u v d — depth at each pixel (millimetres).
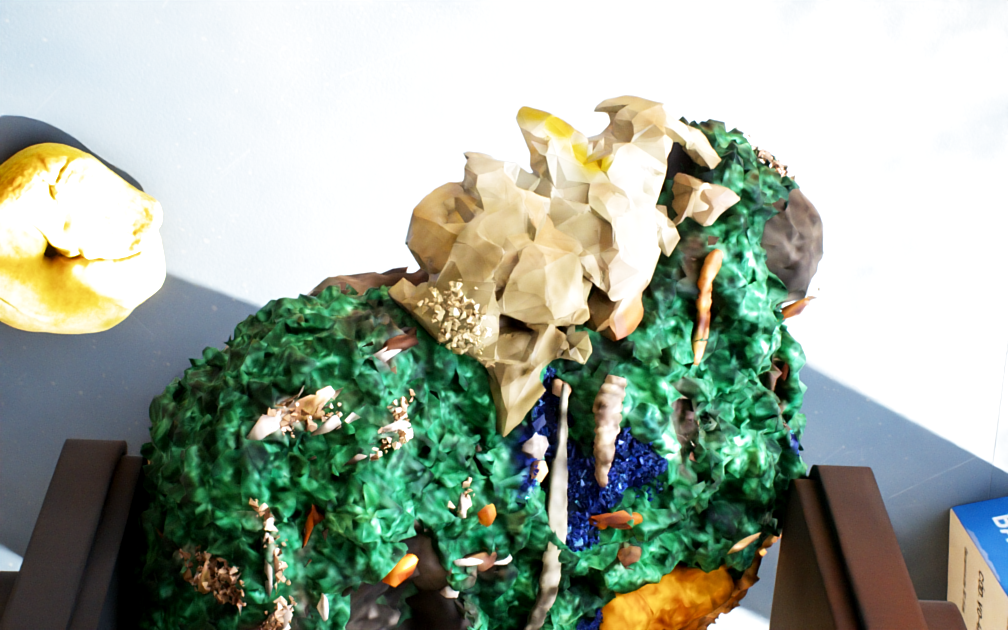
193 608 163
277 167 502
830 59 515
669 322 171
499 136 509
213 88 489
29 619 156
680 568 182
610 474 169
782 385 186
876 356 564
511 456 166
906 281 553
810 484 182
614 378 166
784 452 186
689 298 173
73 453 178
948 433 582
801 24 509
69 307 491
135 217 485
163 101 488
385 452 158
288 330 166
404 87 498
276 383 161
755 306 173
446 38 493
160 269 495
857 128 527
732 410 179
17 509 538
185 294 515
